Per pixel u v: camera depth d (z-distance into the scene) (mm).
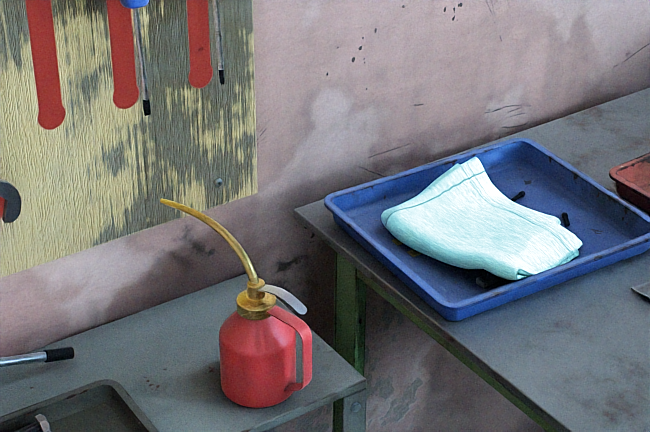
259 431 1329
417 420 1886
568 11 1684
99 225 1372
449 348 1386
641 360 1286
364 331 1621
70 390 1370
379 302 1727
